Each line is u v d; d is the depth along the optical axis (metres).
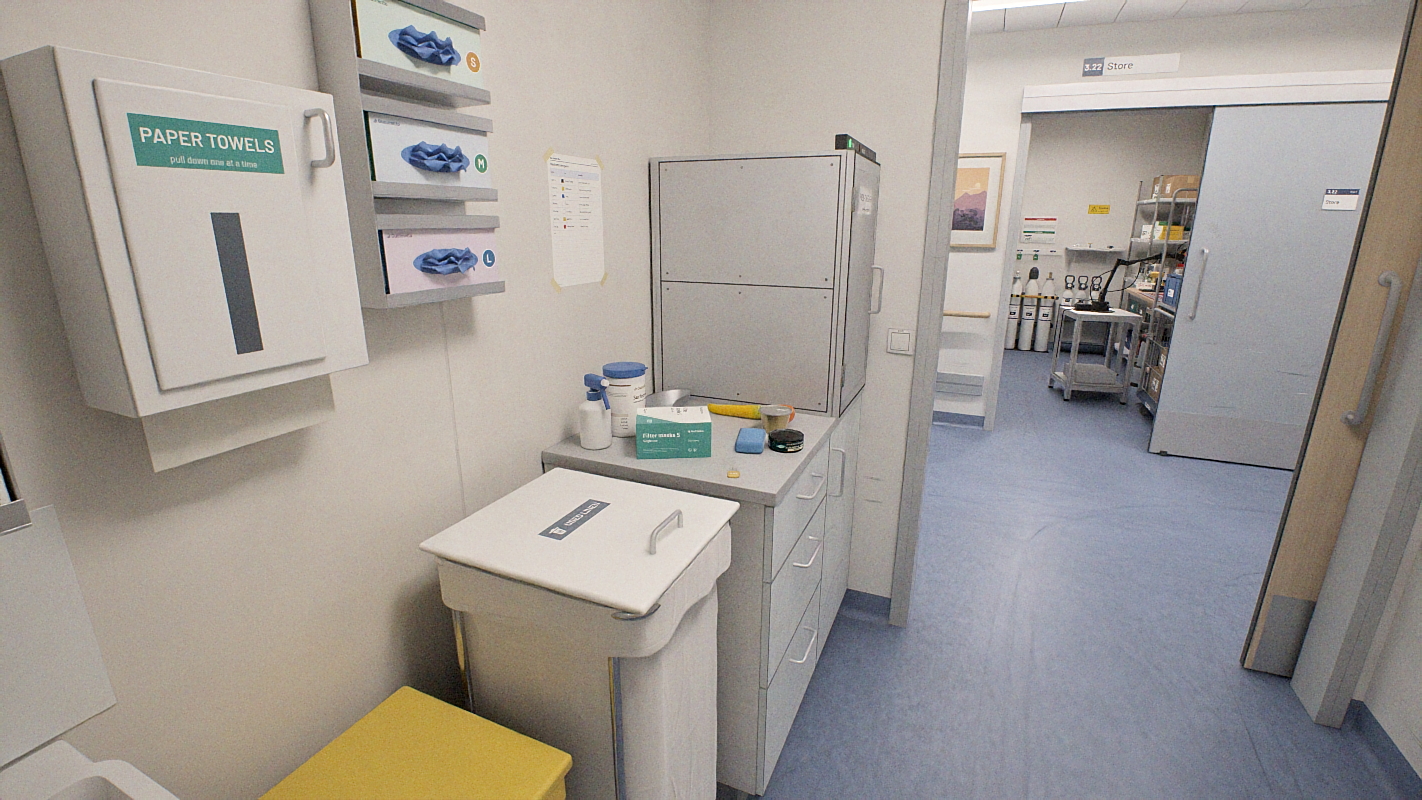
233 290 0.688
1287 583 1.875
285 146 0.722
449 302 1.143
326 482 0.956
